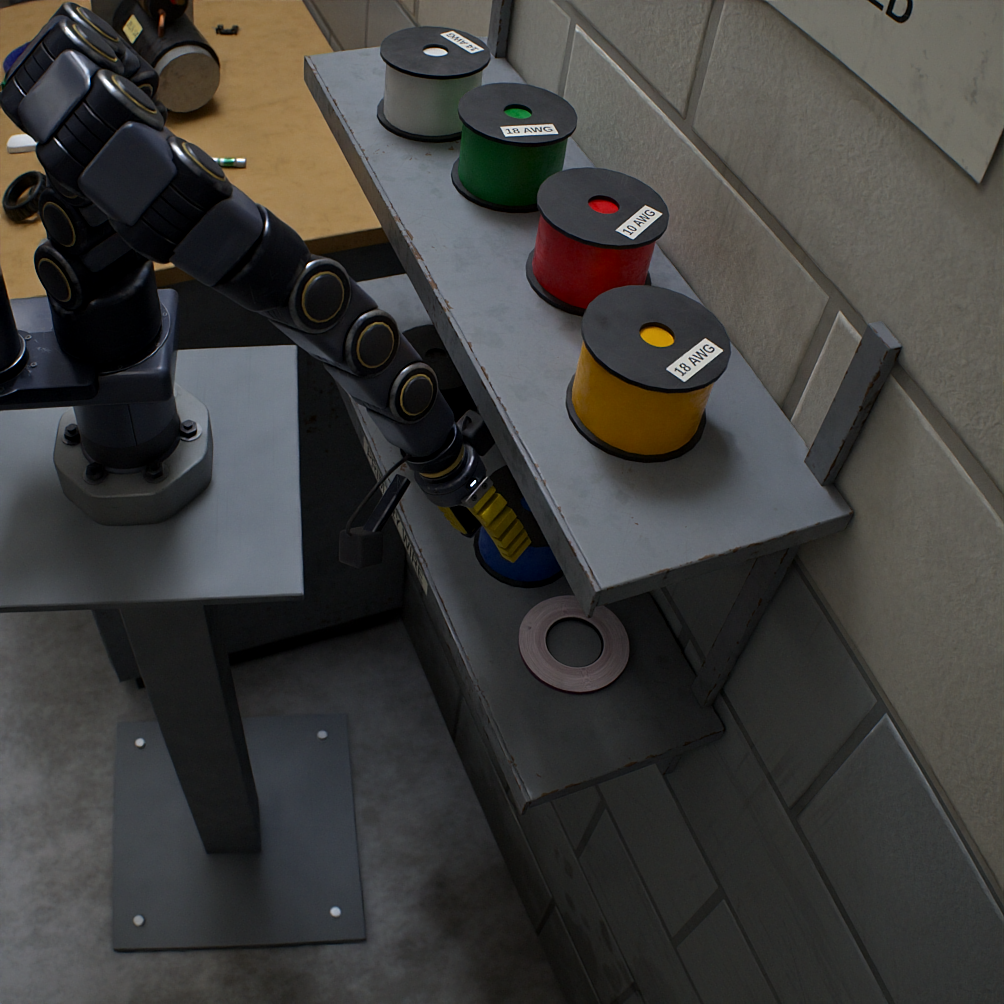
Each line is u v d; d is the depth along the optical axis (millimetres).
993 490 576
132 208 531
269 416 1112
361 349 659
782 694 851
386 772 1952
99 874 1752
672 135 798
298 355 1480
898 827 731
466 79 884
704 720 956
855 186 618
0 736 1885
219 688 1334
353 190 1390
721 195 759
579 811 1408
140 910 1711
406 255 832
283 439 1095
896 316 616
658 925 1231
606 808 1310
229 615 1901
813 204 662
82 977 1631
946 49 506
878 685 726
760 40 660
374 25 1418
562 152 848
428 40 903
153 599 958
